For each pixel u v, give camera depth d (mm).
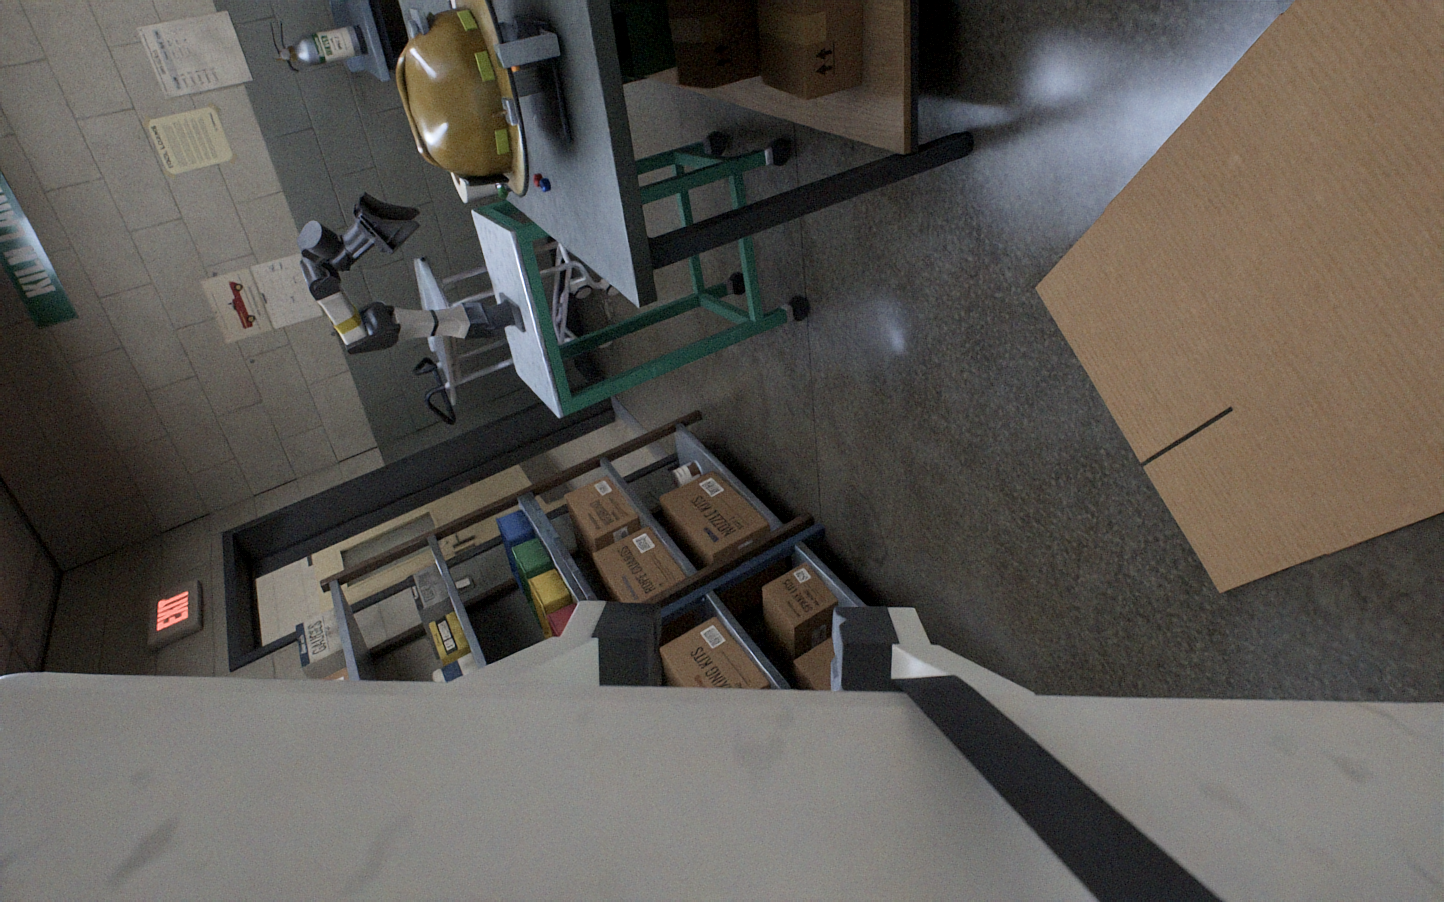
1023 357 1865
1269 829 75
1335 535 1362
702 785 79
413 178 4272
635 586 2949
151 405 4014
